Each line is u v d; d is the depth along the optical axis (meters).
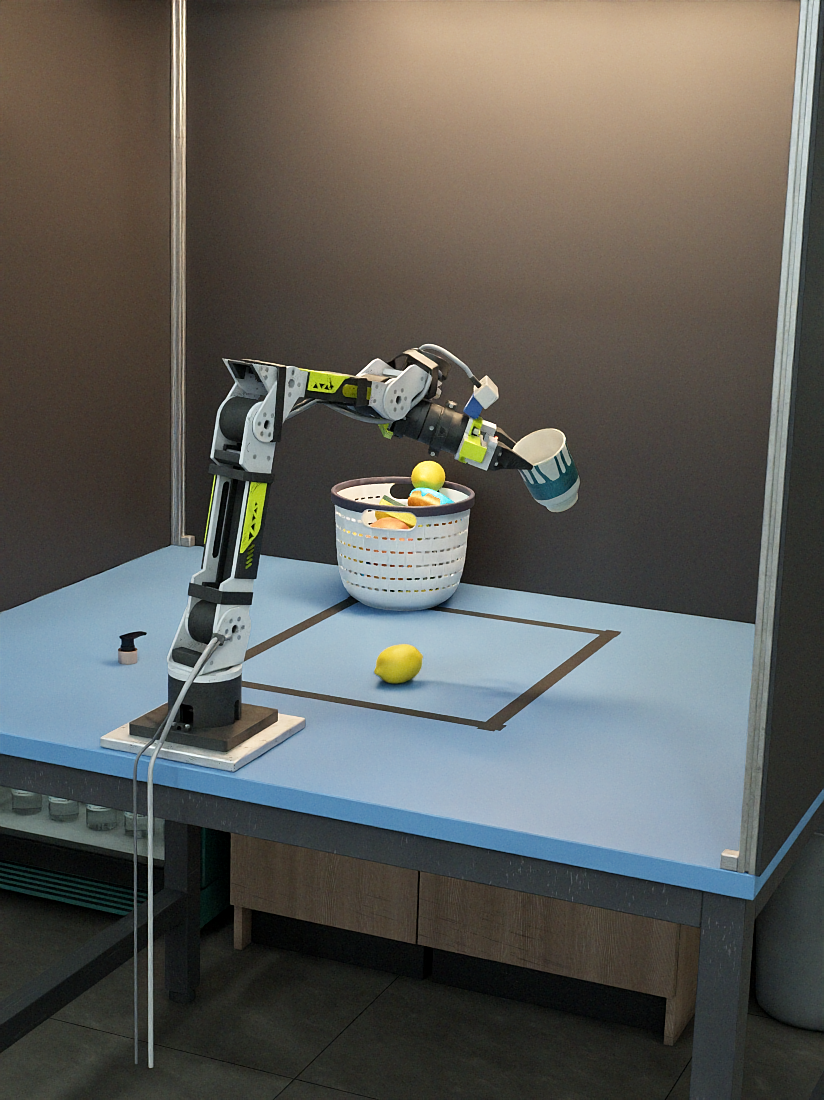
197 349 3.484
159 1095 3.392
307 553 3.478
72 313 3.191
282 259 3.380
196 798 2.476
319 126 3.301
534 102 3.141
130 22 3.241
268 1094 3.405
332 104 3.283
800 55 1.979
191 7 3.352
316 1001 3.745
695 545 3.184
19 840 4.041
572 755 2.543
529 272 3.203
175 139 3.399
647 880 2.246
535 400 3.245
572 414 3.223
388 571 3.136
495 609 3.210
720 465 3.139
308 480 3.448
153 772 2.482
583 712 2.713
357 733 2.603
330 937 3.908
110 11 3.185
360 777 2.444
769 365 3.074
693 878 2.211
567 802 2.381
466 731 2.623
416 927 3.756
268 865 3.859
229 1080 3.448
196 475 3.538
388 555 3.128
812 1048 3.620
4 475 3.075
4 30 2.937
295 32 3.284
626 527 3.225
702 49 3.016
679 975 3.592
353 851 2.397
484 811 2.345
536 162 3.160
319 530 3.459
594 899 2.278
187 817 2.487
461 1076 3.484
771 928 3.681
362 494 3.297
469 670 2.885
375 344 3.342
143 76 3.297
